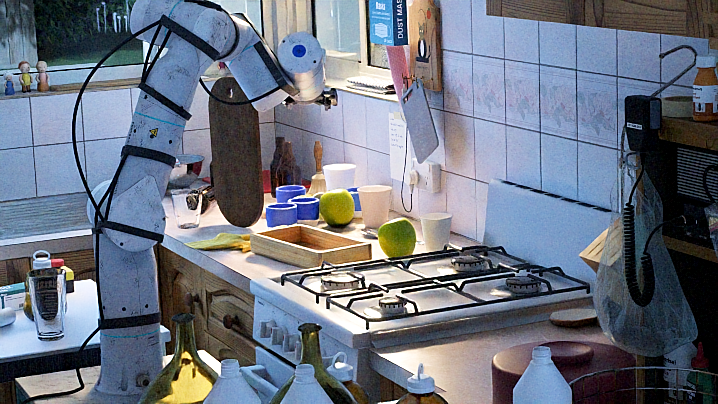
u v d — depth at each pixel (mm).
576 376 2593
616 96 3453
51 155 4910
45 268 3698
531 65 3749
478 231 4068
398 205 4463
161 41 3273
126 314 3322
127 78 5062
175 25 3235
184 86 3232
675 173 2710
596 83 3515
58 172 4928
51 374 3512
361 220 4395
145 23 3265
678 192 2618
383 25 4218
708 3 2609
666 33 2721
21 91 4945
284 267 3884
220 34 3268
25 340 3679
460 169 4117
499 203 3823
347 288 3550
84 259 4373
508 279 3499
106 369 3362
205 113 5097
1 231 4480
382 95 4516
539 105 3739
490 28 3899
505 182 3819
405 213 4430
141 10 3267
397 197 4463
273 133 5205
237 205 4356
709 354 2800
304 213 4291
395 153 4440
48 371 3573
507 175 3906
